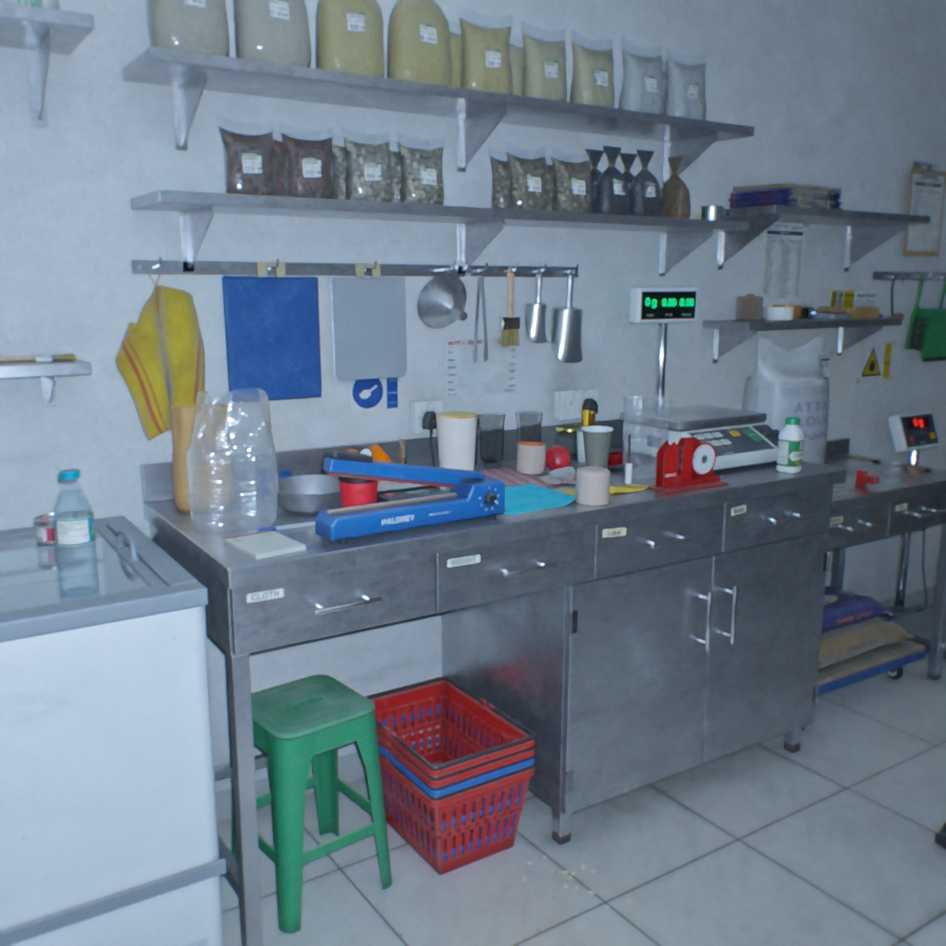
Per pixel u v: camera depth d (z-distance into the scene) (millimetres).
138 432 2192
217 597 1824
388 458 2423
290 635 1828
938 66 3552
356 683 2631
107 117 2043
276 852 2041
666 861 2308
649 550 2318
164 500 2229
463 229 2547
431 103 2289
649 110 2579
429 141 2467
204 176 2174
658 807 2546
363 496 1966
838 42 3236
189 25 1908
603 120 2520
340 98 2231
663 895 2180
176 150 2131
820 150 3280
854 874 2260
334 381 2438
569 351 2771
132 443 2189
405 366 2516
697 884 2220
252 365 2287
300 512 2065
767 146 3138
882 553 3901
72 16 1753
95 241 2072
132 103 2065
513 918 2099
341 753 2643
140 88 2068
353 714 2086
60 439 2103
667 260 2948
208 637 2372
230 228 2226
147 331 2126
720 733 2588
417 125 2440
